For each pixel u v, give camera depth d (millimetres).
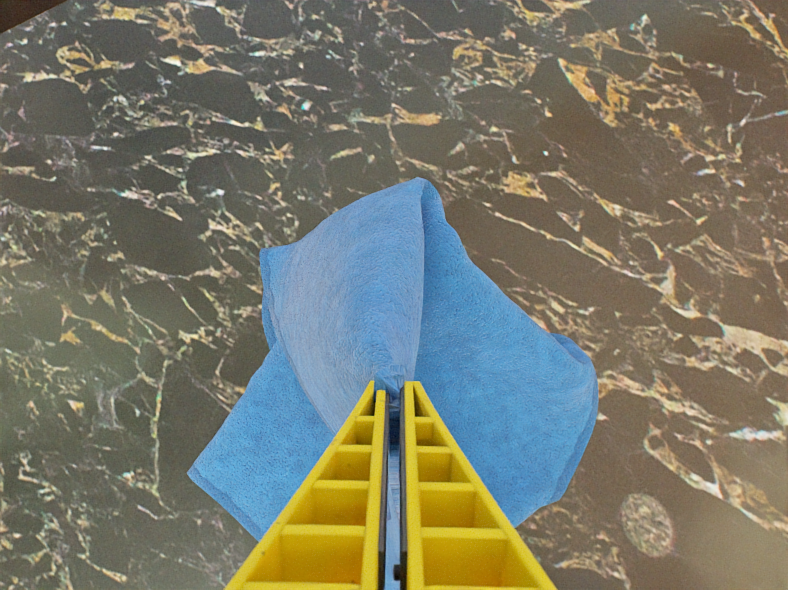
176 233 305
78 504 289
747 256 292
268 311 291
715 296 290
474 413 283
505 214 300
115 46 320
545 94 307
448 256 242
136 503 288
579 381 269
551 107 306
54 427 294
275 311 283
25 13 643
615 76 307
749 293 290
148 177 310
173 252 304
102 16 323
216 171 309
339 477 128
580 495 281
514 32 312
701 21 309
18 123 316
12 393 298
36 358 299
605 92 306
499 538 100
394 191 243
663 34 309
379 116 309
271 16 319
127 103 316
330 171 306
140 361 297
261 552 96
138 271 303
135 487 289
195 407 293
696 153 300
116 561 285
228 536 284
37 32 323
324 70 314
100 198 309
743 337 287
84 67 319
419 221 227
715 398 284
